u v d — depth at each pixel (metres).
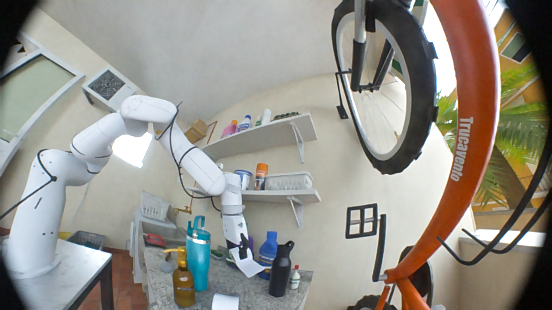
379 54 0.436
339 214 0.475
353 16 0.089
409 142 0.120
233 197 0.372
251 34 0.620
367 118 0.565
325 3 0.252
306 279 0.373
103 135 0.090
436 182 0.187
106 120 0.091
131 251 0.404
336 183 0.545
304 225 0.535
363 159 0.509
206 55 0.777
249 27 0.547
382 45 0.331
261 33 0.612
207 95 1.331
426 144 0.269
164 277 0.163
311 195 0.411
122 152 0.779
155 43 0.405
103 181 0.454
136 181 0.960
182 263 0.168
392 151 0.212
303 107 0.859
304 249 0.476
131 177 0.886
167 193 1.460
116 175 0.653
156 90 1.024
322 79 0.909
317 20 0.416
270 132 0.689
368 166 0.482
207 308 0.124
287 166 0.721
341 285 0.285
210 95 1.337
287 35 0.616
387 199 0.363
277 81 1.147
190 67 0.871
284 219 0.597
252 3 0.323
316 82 0.926
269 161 0.799
